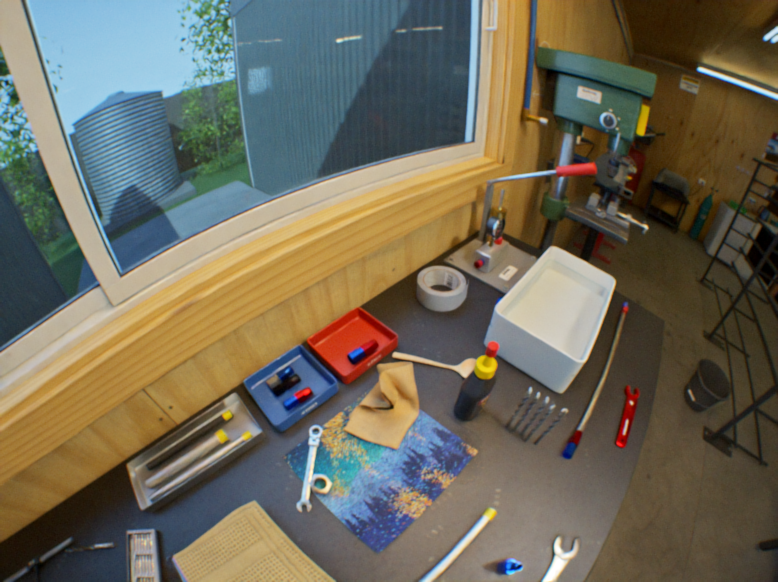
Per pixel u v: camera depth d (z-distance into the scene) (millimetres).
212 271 417
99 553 217
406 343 617
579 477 376
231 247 456
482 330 642
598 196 957
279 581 244
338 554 310
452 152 773
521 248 896
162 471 347
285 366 564
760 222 1460
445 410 500
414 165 694
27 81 119
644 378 508
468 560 300
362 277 680
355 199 594
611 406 471
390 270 744
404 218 658
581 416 465
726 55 1233
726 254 2580
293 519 347
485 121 803
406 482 399
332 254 556
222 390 517
